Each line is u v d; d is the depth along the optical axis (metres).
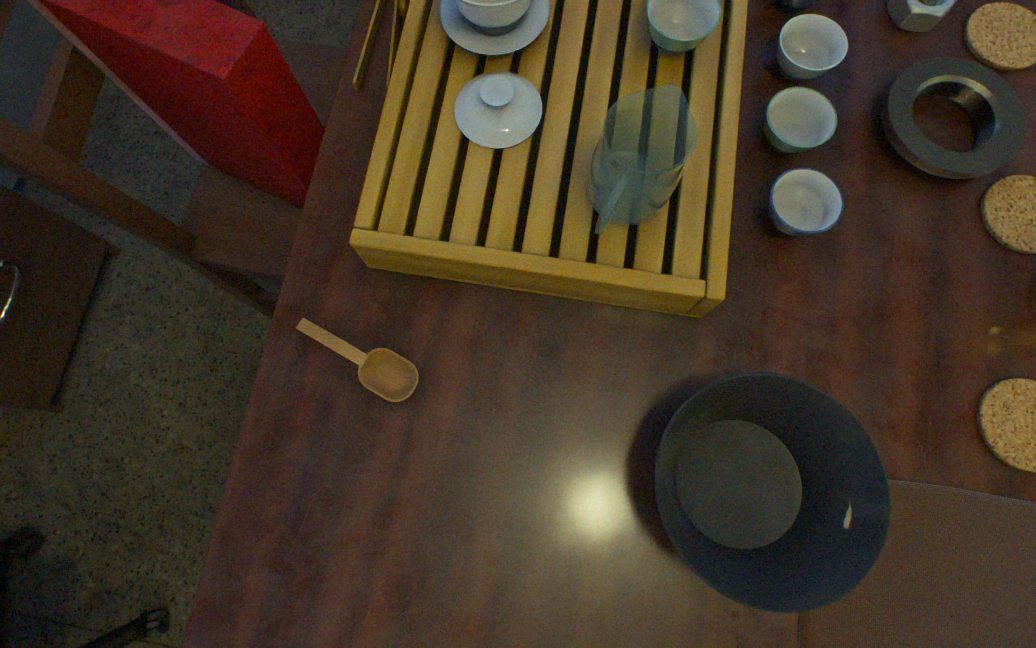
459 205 0.482
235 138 0.662
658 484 0.406
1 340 1.050
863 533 0.404
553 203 0.479
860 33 0.575
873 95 0.557
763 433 0.473
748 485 0.463
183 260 0.854
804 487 0.458
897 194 0.530
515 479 0.478
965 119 0.546
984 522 0.455
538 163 0.489
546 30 0.523
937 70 0.528
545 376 0.499
